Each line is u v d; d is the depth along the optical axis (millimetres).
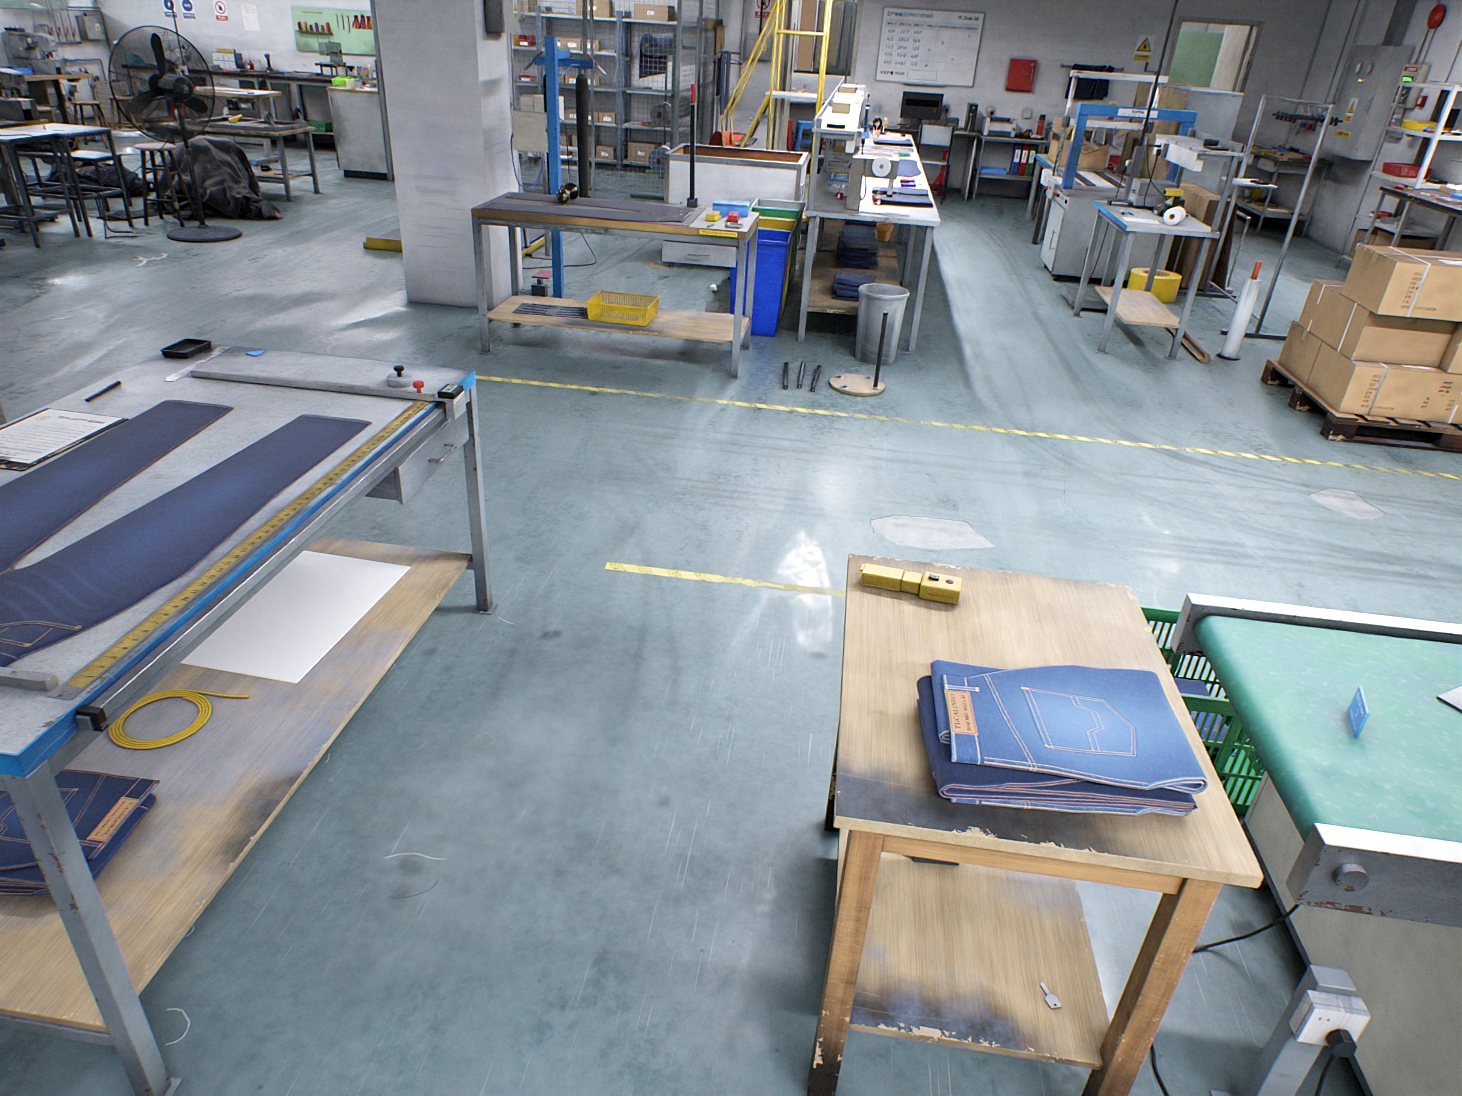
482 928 2058
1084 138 8785
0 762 1306
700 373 5378
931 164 12028
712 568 3468
